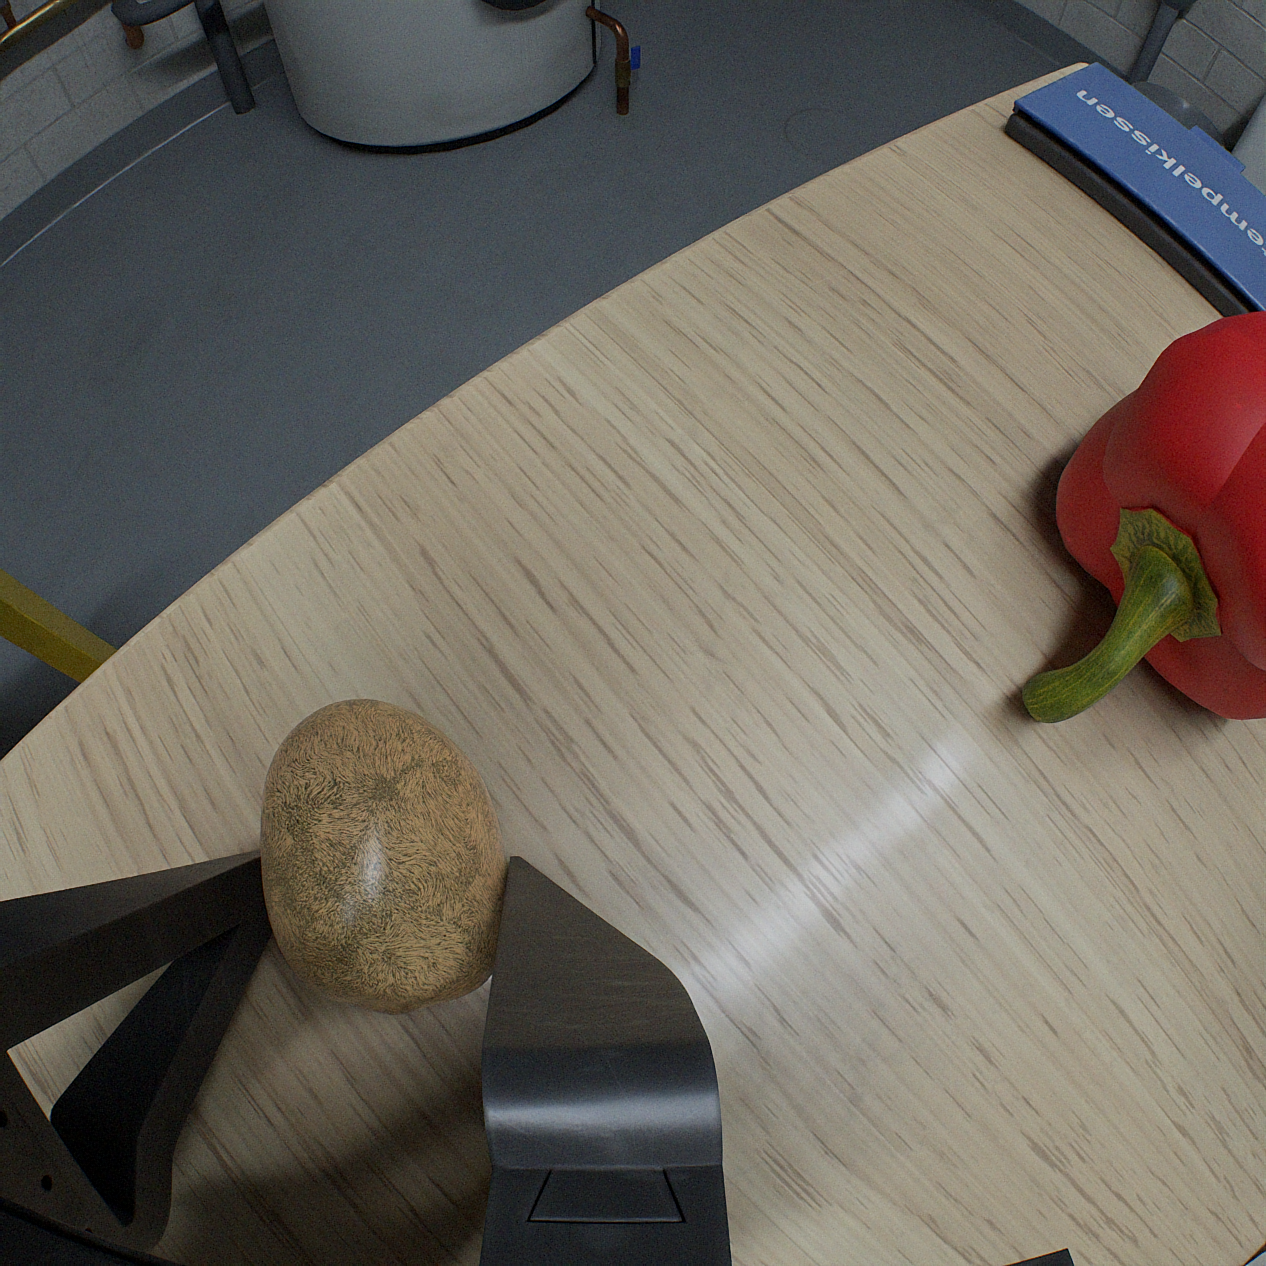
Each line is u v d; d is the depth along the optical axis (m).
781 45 1.503
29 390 1.216
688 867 0.155
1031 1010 0.144
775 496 0.180
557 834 0.157
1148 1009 0.143
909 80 1.475
